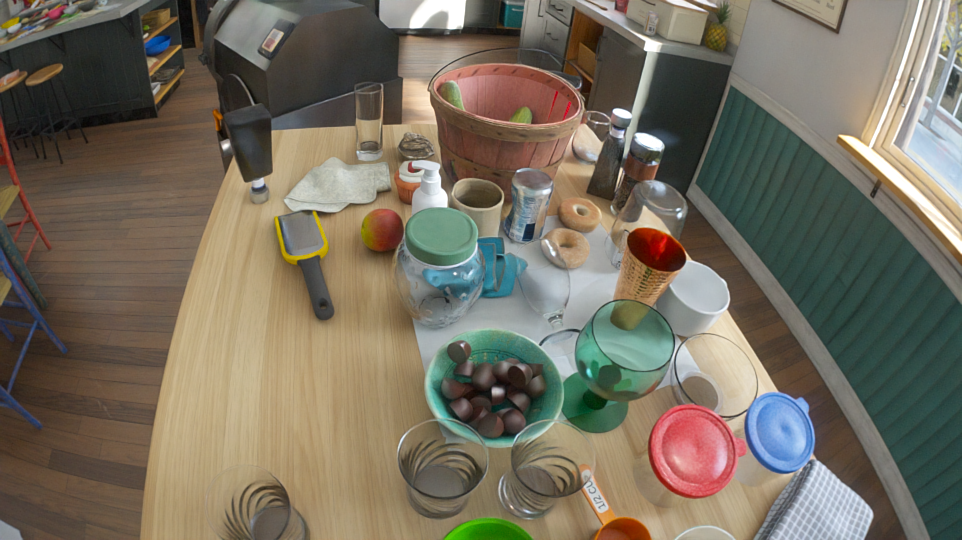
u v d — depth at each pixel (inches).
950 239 31.19
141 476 37.69
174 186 85.14
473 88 37.16
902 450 36.72
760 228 77.44
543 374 19.91
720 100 86.79
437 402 18.11
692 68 80.53
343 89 50.38
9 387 32.36
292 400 19.22
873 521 33.59
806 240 65.08
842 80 54.09
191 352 20.14
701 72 81.48
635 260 21.21
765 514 14.76
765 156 75.06
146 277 63.93
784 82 68.00
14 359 42.55
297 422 18.33
